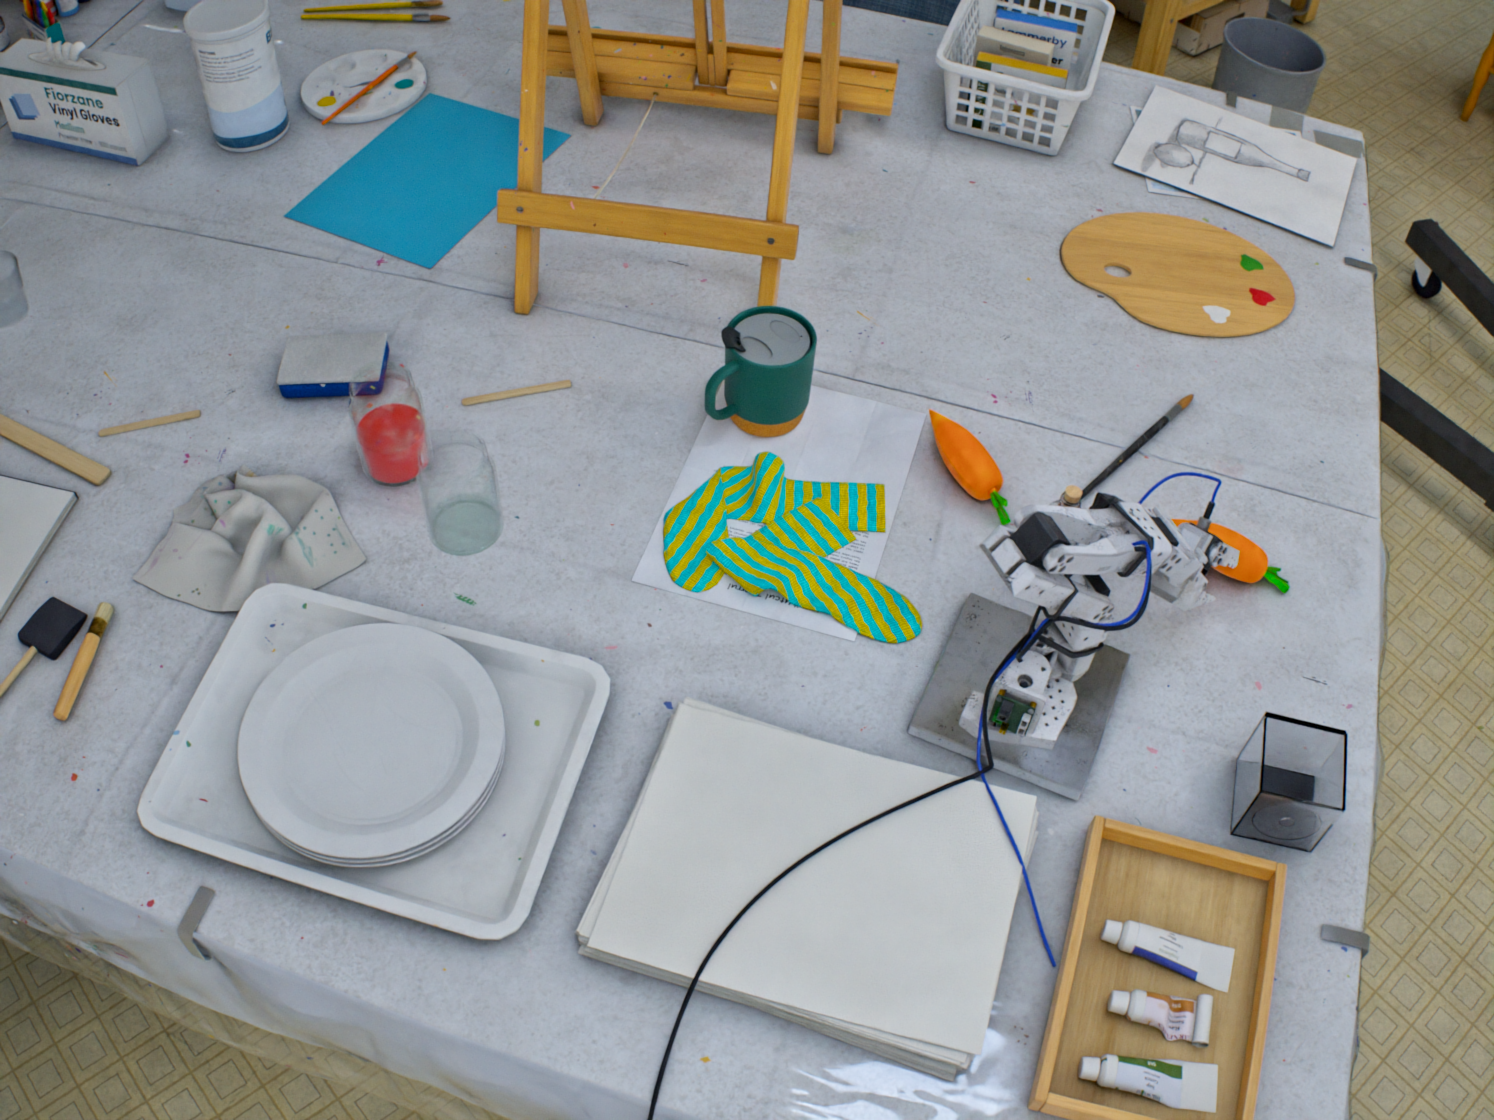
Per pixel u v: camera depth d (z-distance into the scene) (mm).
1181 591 1112
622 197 1614
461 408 1394
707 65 1633
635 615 1240
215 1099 1636
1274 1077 977
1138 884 1075
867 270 1540
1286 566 1290
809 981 1004
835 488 1332
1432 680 2078
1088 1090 968
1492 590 2196
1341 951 1042
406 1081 1668
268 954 1028
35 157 1683
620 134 1698
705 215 1377
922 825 1087
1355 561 1296
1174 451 1380
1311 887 1078
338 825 1068
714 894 1047
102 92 1577
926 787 1109
